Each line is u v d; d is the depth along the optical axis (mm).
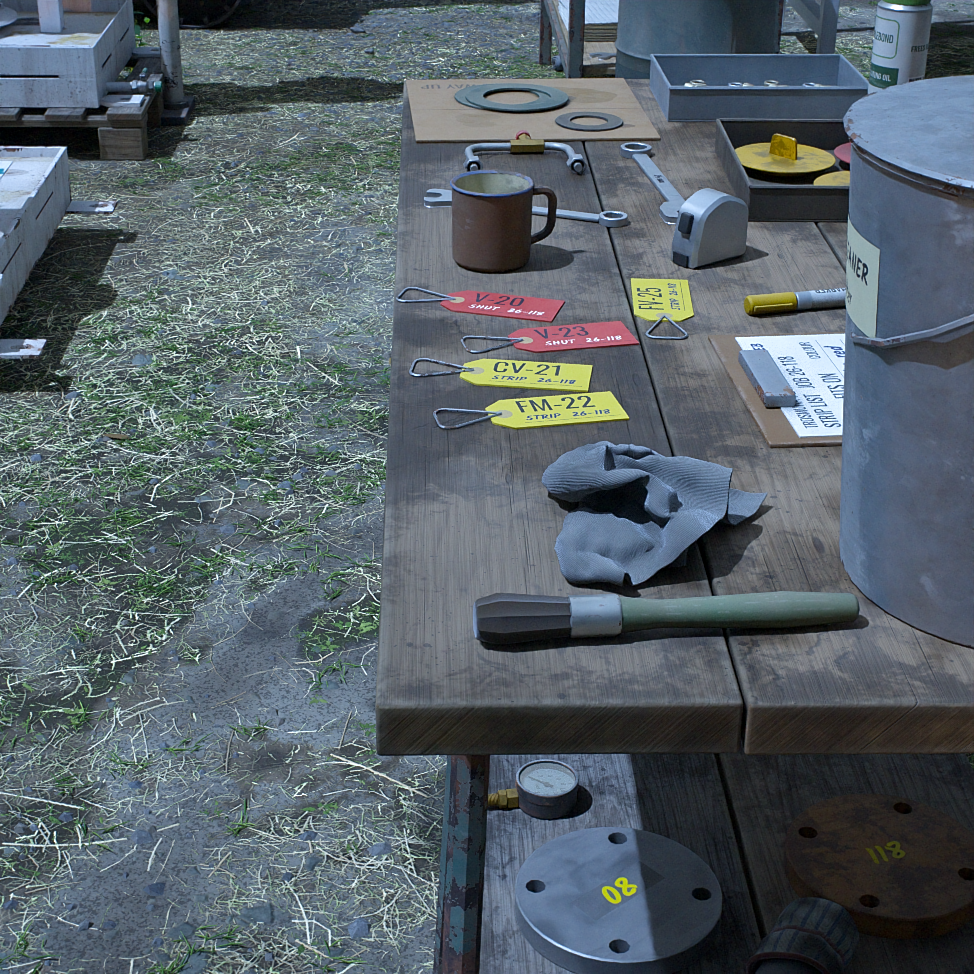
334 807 2275
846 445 1172
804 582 1196
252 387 3477
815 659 1109
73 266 4088
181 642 2629
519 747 1074
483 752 1075
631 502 1232
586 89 2375
